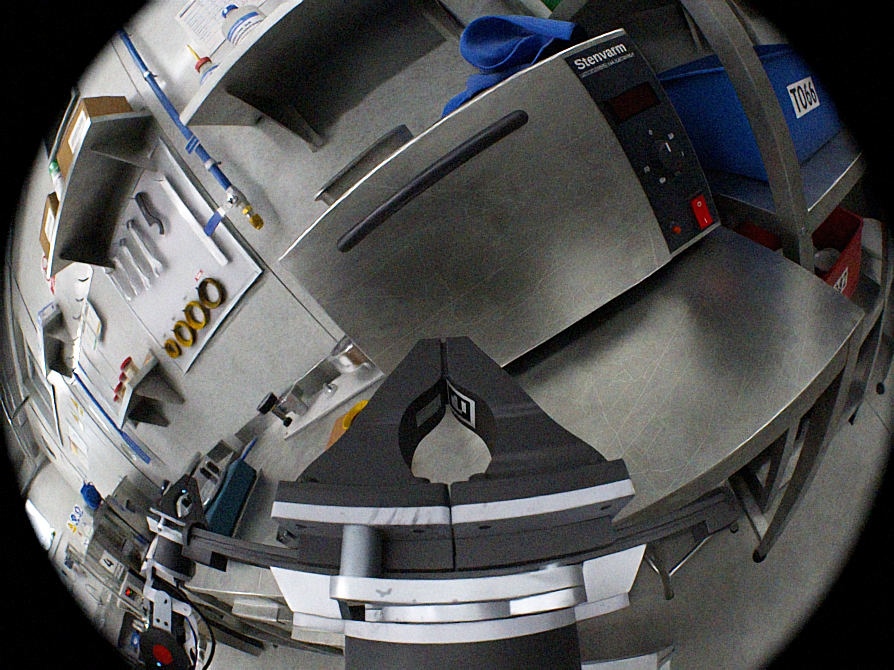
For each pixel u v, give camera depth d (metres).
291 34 0.325
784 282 0.199
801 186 0.172
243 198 0.585
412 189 0.238
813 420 0.202
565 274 0.316
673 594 0.590
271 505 0.534
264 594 0.336
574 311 0.335
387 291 0.326
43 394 1.313
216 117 0.393
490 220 0.291
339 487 0.071
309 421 0.706
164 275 0.695
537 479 0.071
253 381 0.884
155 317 0.760
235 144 0.558
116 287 0.696
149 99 0.435
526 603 0.054
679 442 0.200
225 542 0.073
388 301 0.332
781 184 0.188
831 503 0.360
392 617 0.056
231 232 0.655
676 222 0.296
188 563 0.259
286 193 0.629
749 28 0.262
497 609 0.054
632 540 0.071
